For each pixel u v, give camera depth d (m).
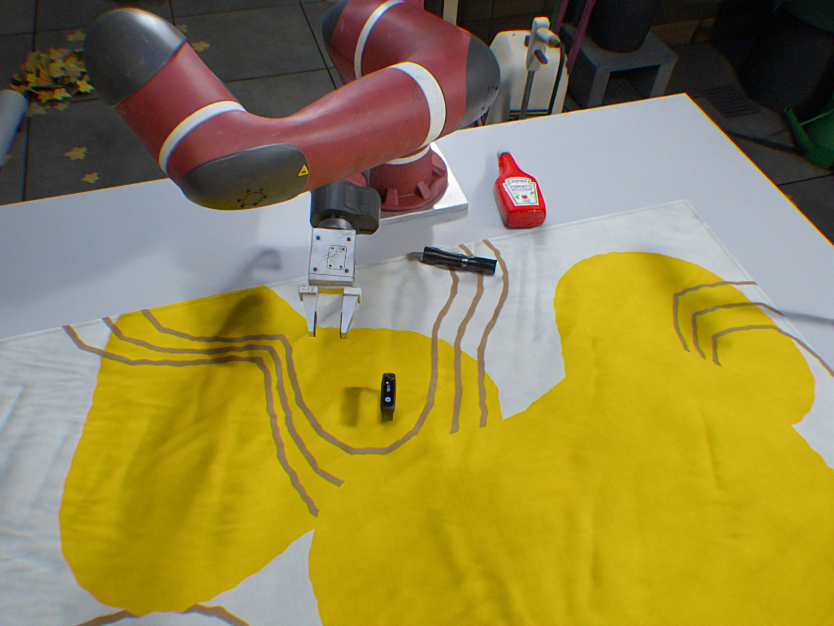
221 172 0.655
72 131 2.660
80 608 0.814
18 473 0.918
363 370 1.045
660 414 1.017
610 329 1.116
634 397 1.034
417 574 0.855
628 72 3.030
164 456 0.942
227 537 0.874
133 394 1.002
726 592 0.856
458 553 0.870
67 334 1.065
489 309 1.132
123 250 1.184
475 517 0.905
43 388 1.002
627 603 0.843
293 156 0.691
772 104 2.927
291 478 0.929
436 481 0.934
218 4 3.328
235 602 0.825
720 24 3.235
